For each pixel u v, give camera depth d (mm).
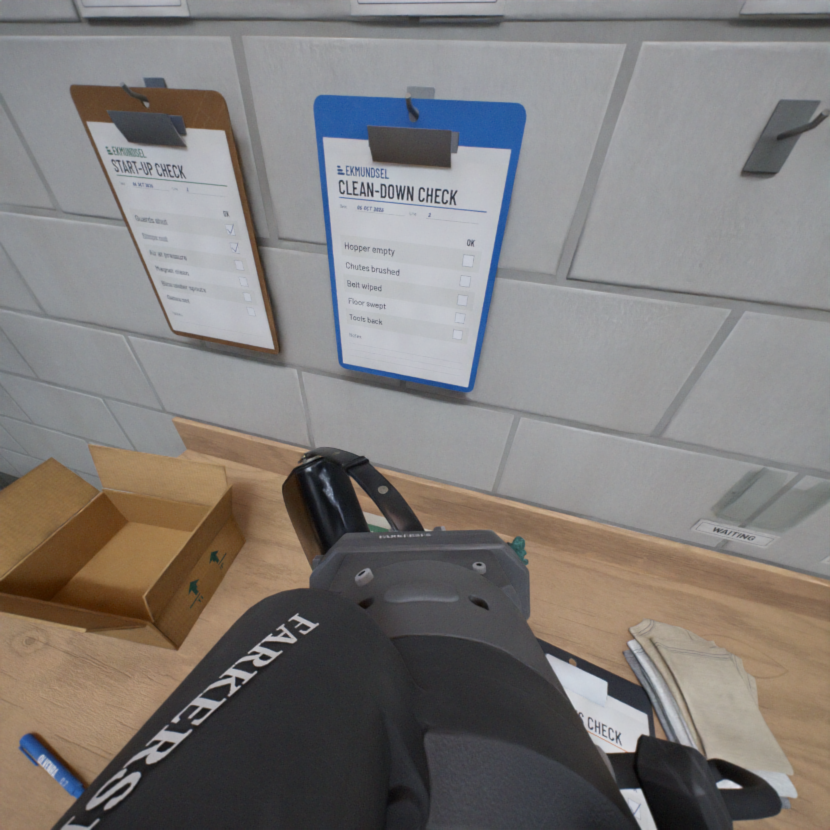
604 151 329
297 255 477
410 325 464
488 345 480
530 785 50
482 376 512
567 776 53
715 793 61
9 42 414
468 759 51
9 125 479
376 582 107
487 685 64
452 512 704
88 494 591
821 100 275
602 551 649
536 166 349
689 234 347
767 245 336
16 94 449
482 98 330
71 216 544
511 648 80
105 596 555
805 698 506
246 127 400
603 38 288
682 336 407
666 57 283
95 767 405
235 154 396
